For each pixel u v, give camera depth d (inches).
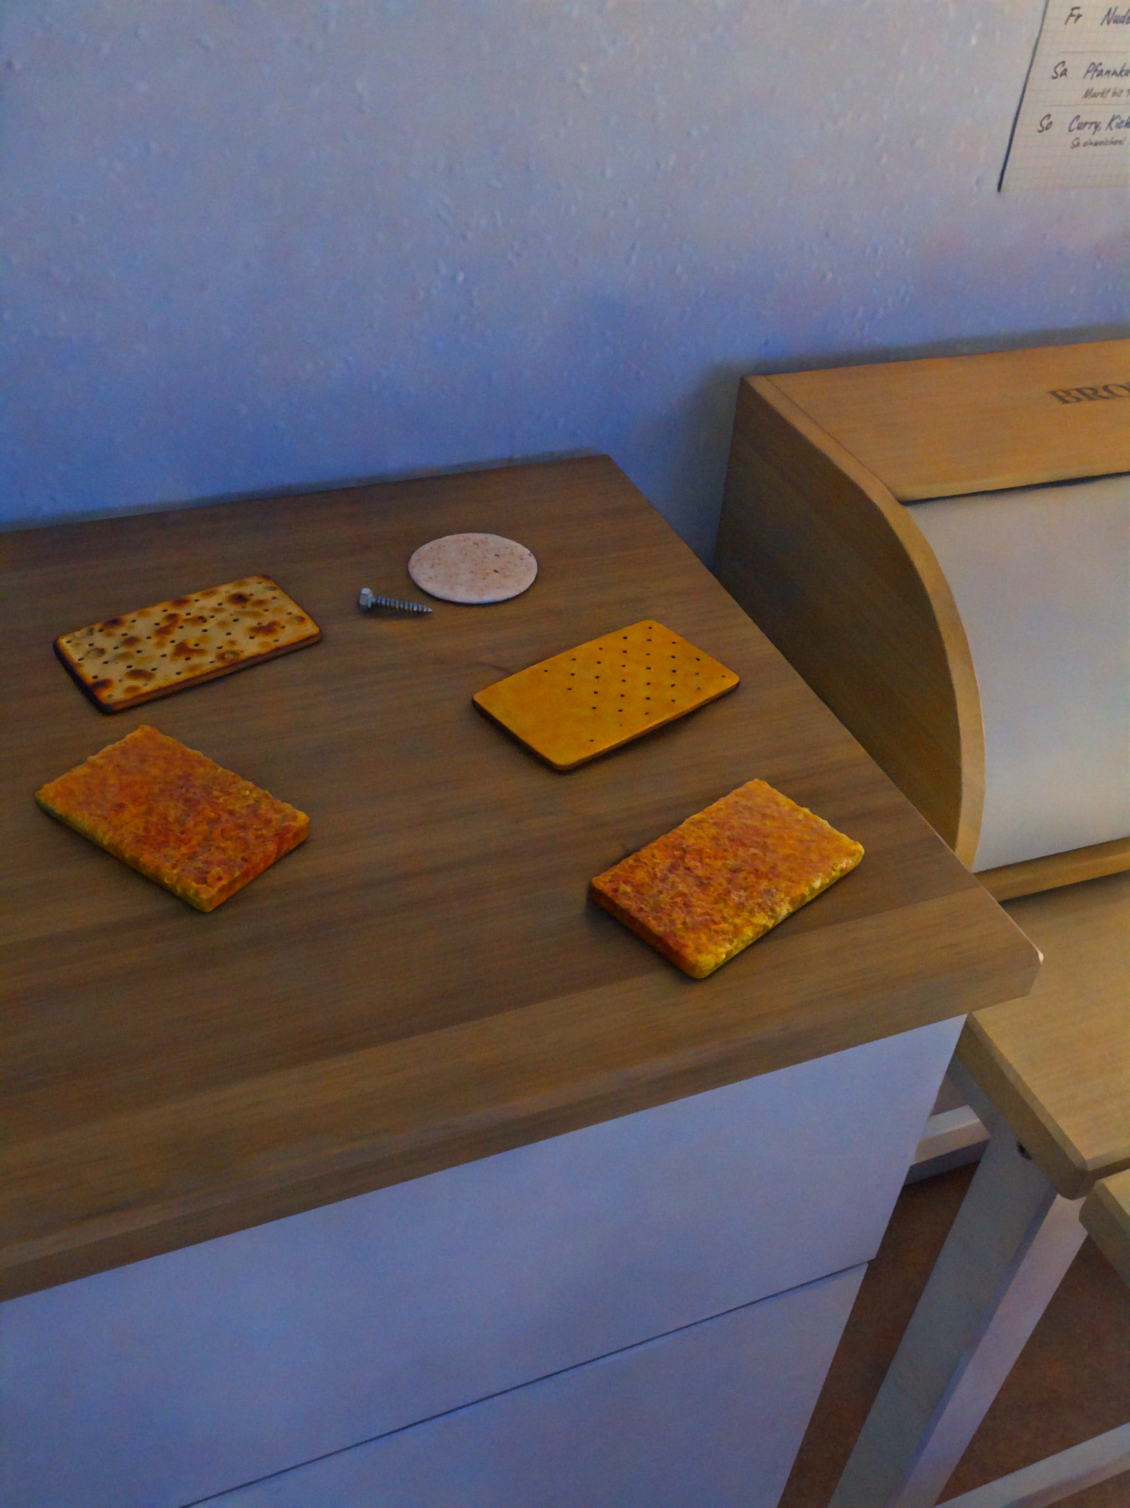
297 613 20.02
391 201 21.27
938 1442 27.21
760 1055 14.44
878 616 21.44
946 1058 17.08
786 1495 42.04
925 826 17.13
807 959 15.21
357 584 21.06
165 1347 14.60
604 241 23.01
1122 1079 19.45
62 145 19.09
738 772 17.81
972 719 19.90
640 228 23.11
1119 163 25.86
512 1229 15.75
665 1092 14.20
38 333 20.56
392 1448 18.26
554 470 24.49
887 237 25.03
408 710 18.54
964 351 27.38
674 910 15.27
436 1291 16.01
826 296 25.35
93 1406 14.81
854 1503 30.78
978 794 20.19
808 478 22.82
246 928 15.16
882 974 15.08
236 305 21.40
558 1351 18.27
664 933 14.99
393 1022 14.20
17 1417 14.39
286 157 20.29
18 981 14.39
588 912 15.63
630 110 21.76
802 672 24.29
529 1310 17.20
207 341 21.59
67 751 17.48
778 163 23.29
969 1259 23.81
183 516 22.49
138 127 19.30
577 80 21.16
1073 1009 20.47
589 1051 14.02
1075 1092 19.23
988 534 21.36
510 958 15.00
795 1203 18.10
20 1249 12.00
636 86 21.56
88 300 20.53
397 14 19.62
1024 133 24.65
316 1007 14.31
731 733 18.48
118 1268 13.37
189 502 23.21
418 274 22.17
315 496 23.27
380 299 22.20
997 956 15.39
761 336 25.37
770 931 15.53
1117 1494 42.55
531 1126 13.66
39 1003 14.17
